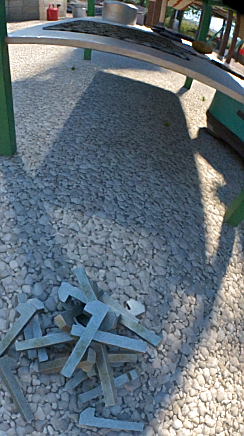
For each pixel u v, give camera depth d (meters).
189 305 0.401
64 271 0.423
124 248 0.437
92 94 0.664
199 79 0.220
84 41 0.233
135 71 0.821
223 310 0.397
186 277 0.418
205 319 0.392
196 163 0.536
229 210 0.446
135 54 0.228
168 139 0.570
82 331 0.308
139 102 0.657
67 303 0.370
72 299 0.407
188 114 0.655
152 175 0.506
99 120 0.590
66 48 0.971
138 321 0.333
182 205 0.476
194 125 0.623
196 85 0.845
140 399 0.356
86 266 0.426
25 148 0.537
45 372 0.361
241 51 1.950
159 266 0.425
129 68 0.836
